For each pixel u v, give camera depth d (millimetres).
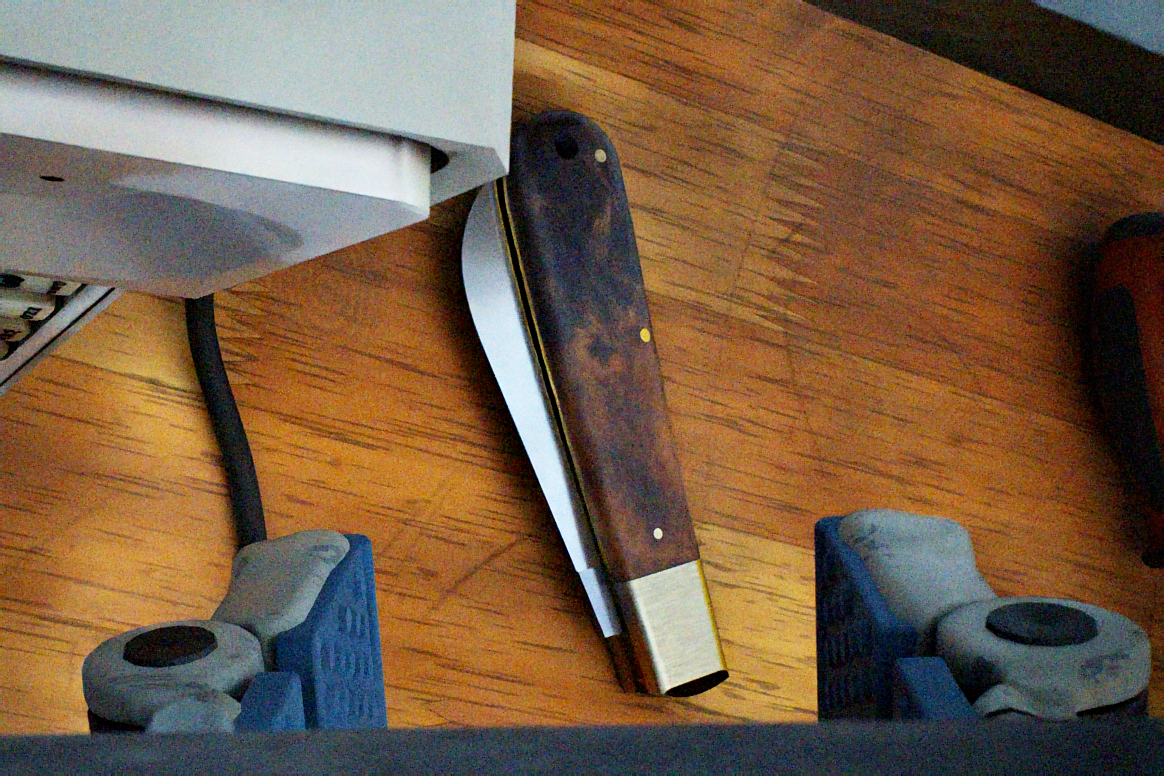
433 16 73
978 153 352
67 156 69
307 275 283
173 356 271
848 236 334
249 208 78
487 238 290
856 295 332
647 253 313
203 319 266
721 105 326
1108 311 342
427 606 283
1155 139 578
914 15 505
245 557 155
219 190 74
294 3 70
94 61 66
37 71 67
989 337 345
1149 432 335
